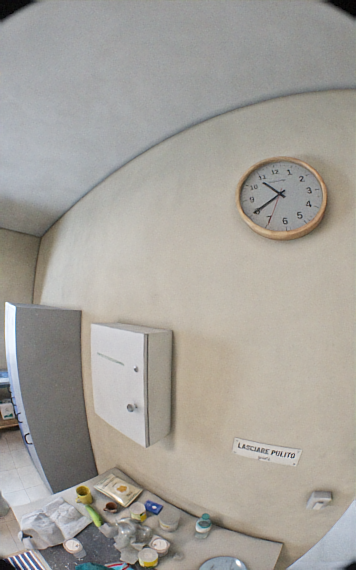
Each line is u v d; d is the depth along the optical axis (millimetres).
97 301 1034
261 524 328
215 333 602
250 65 363
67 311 1061
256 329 526
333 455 302
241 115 602
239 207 544
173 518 423
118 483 649
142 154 975
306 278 455
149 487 684
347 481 231
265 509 352
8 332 1094
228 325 579
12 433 1337
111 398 658
